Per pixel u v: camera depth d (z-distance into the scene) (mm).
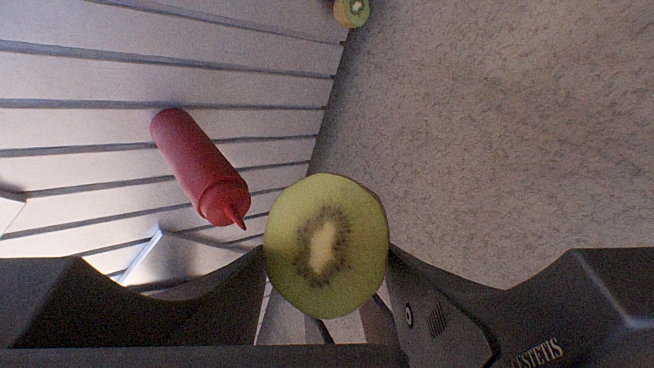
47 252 420
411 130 521
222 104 467
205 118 450
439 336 87
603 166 349
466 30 437
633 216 336
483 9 418
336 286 132
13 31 293
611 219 350
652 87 314
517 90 401
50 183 379
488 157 437
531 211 407
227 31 404
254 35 428
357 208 128
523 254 420
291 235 138
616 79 333
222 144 490
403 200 550
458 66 451
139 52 360
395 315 134
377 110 567
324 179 131
